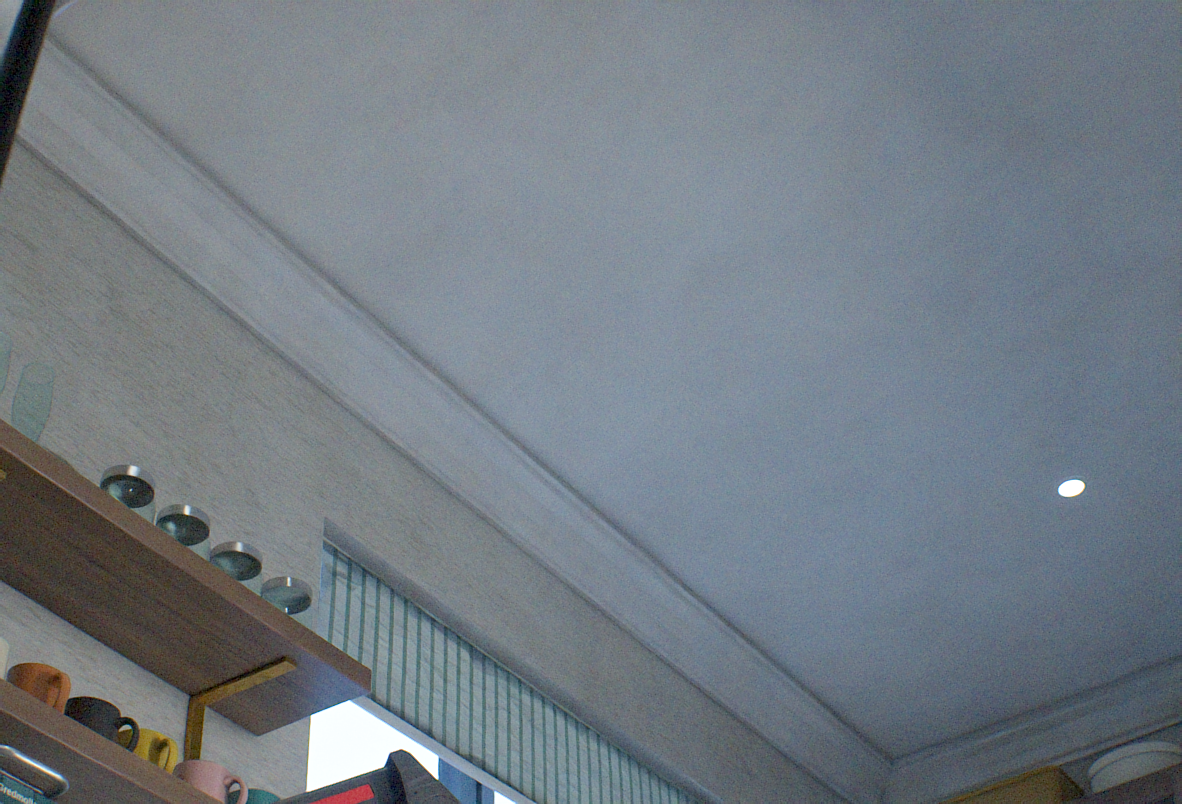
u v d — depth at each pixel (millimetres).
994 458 3646
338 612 3001
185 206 2953
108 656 2441
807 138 2940
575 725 3550
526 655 3458
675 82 2837
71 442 2551
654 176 2998
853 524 3811
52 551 2259
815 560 3913
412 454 3365
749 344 3342
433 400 3388
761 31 2759
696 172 2994
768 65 2814
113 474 2407
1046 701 4466
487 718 3276
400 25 2726
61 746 1983
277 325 3113
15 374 2499
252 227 3032
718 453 3599
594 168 2979
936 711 4476
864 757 4590
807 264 3177
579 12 2719
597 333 3304
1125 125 2928
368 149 2927
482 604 3392
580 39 2762
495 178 2990
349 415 3249
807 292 3235
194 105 2834
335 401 3226
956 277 3214
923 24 2753
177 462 2754
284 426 3052
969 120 2915
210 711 2585
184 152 2910
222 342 2988
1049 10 2732
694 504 3733
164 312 2876
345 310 3200
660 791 3749
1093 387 3475
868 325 3310
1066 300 3271
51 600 2349
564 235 3101
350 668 2536
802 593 4015
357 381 3266
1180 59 2813
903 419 3534
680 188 3022
